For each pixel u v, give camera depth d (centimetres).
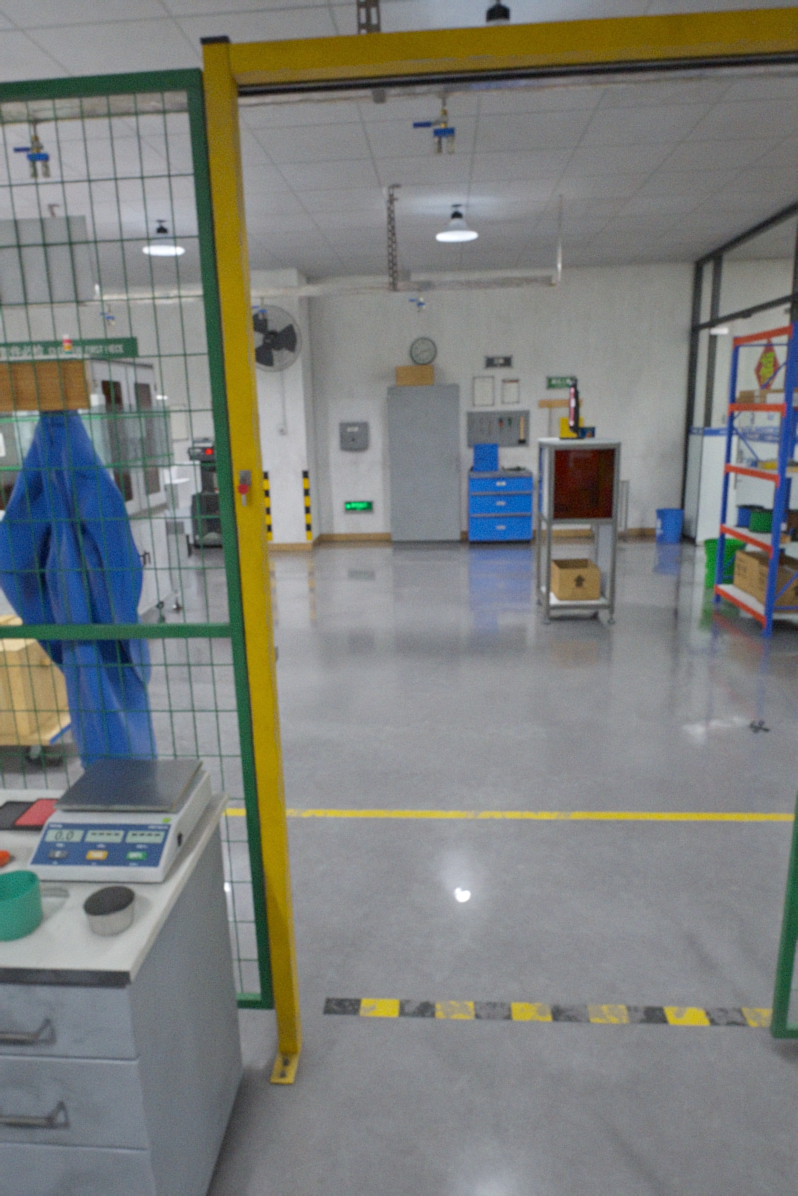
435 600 634.6
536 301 856.1
